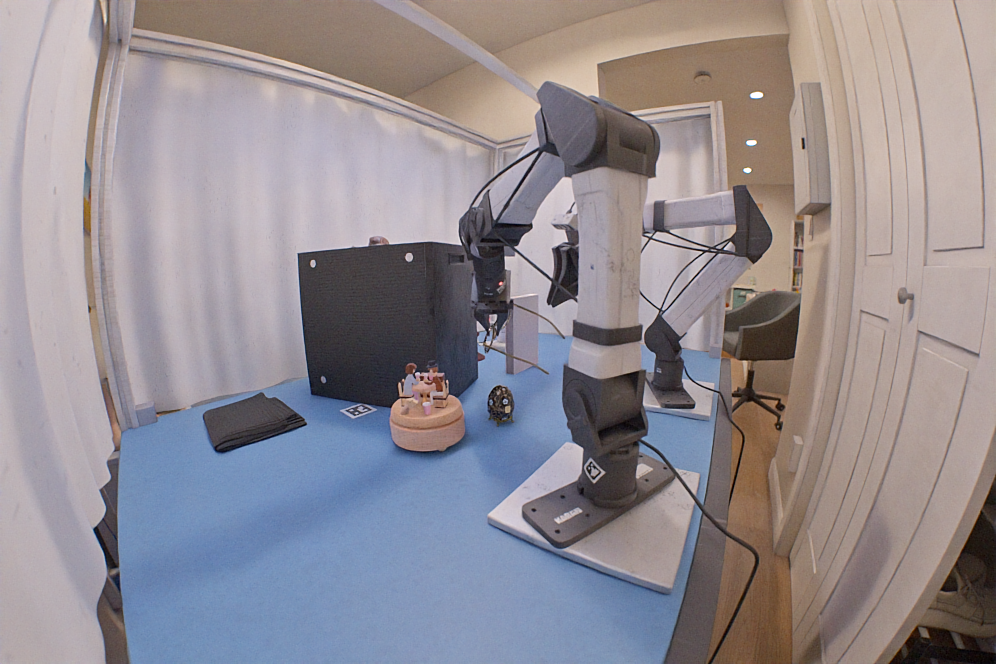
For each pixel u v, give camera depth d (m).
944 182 0.304
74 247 0.315
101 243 0.400
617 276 0.315
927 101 0.304
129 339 0.492
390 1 0.504
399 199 1.061
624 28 1.446
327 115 0.800
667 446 0.490
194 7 0.988
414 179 1.089
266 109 0.671
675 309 0.637
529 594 0.253
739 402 2.086
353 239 0.934
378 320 0.630
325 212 0.843
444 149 1.189
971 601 0.249
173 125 0.505
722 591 0.864
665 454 0.468
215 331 0.653
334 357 0.673
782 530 0.944
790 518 0.927
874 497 0.470
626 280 0.318
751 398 2.115
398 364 0.634
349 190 0.905
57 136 0.210
